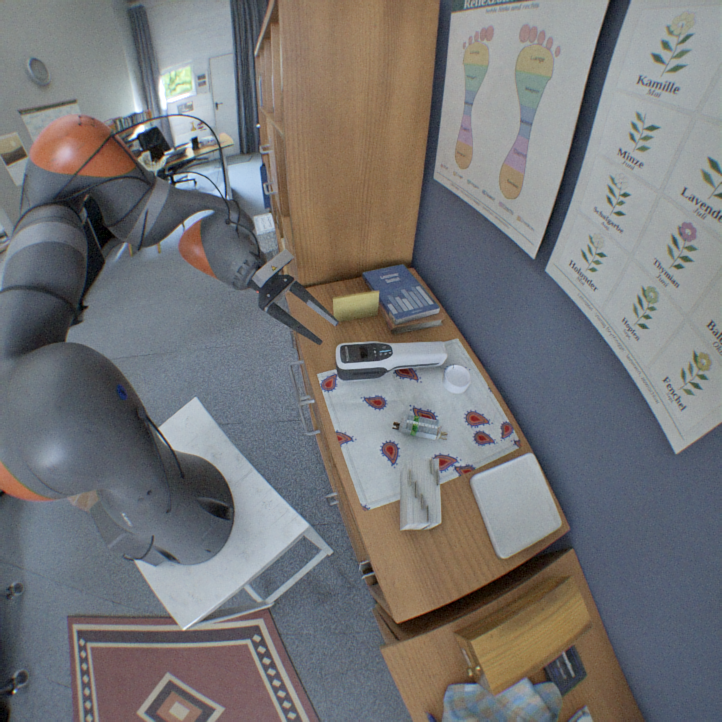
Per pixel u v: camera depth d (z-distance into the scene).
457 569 0.429
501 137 0.399
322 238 0.756
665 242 0.207
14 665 0.426
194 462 0.497
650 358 0.271
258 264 0.561
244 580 0.439
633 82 0.147
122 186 0.333
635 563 0.292
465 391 0.648
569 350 0.446
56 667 0.490
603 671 0.262
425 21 0.345
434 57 0.424
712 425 0.179
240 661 0.746
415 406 0.624
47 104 1.173
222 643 0.789
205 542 0.437
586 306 0.369
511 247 0.519
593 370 0.400
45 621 0.600
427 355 0.630
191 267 2.248
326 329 0.744
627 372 0.330
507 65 0.291
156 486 0.319
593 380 0.403
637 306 0.277
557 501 0.491
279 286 0.622
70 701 0.424
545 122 0.298
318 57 0.386
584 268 0.352
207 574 0.435
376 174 0.656
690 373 0.209
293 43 0.345
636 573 0.285
